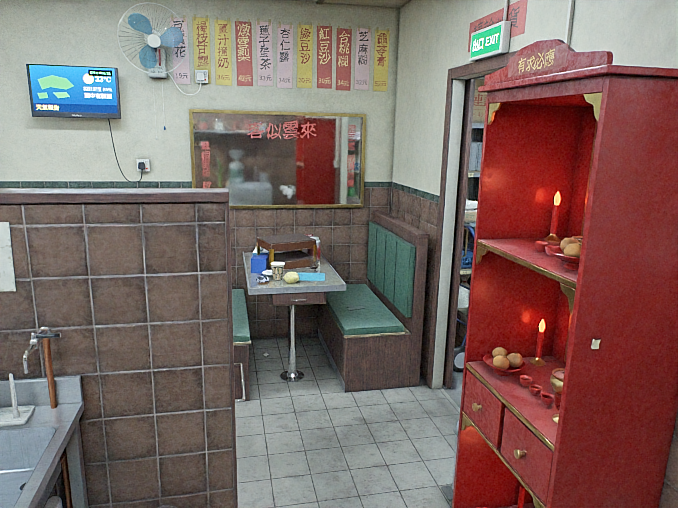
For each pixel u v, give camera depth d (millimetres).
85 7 3450
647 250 1404
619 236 1374
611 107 1281
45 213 1442
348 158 4050
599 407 1497
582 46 1933
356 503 2395
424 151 3488
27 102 3508
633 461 1575
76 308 1519
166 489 1716
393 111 4051
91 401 1593
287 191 4010
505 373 1958
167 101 3691
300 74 3837
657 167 1349
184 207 1517
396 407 3243
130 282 1535
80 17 3457
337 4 3780
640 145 1323
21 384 1517
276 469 2624
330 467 2648
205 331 1618
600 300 1410
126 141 3695
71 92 3438
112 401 1608
